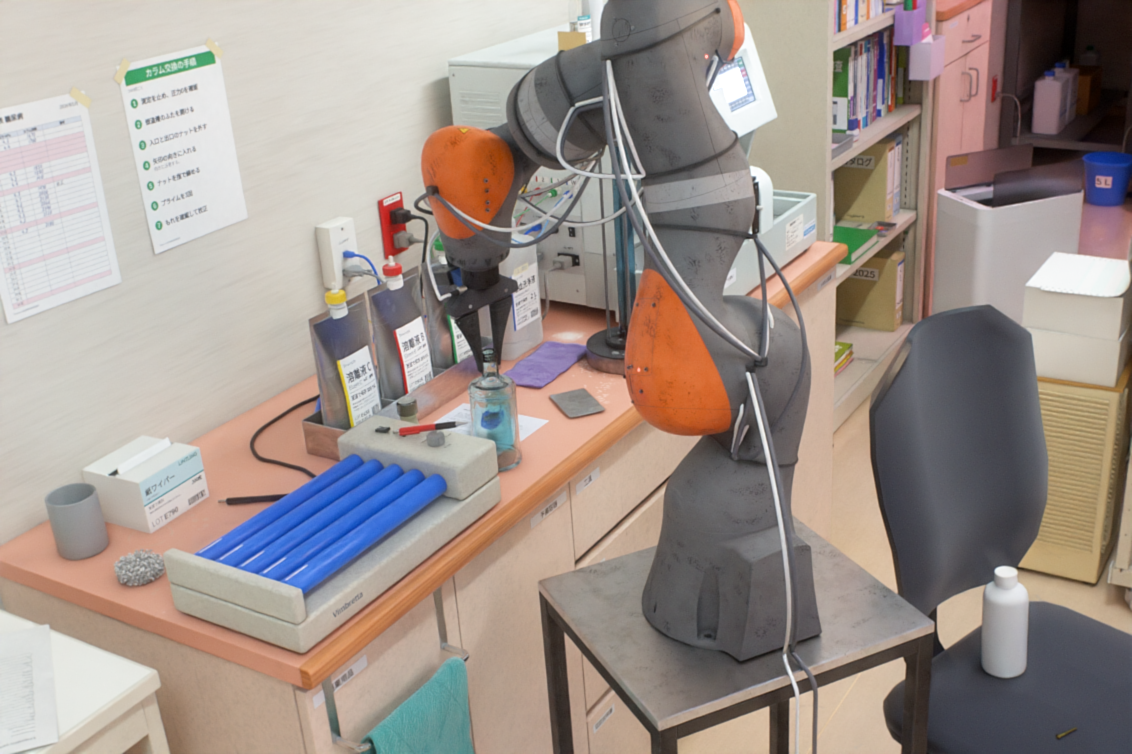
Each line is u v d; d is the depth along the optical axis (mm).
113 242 2027
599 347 2418
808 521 3154
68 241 1955
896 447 1926
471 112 2590
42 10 1850
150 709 1669
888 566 3253
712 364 1596
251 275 2293
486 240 1864
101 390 2057
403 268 2652
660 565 1782
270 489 2055
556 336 2575
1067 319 2898
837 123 3837
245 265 2276
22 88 1845
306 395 2384
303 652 1629
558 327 2619
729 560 1698
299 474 2097
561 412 2252
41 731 1541
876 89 3992
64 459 2019
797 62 3423
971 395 2055
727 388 1605
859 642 1732
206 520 1975
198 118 2128
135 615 1766
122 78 1986
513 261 2597
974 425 2065
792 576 1531
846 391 4018
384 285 2186
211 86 2140
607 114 1494
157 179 2078
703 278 1593
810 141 3491
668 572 1763
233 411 2313
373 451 1928
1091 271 2976
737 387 1607
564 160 1607
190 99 2107
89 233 1985
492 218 1846
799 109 3472
